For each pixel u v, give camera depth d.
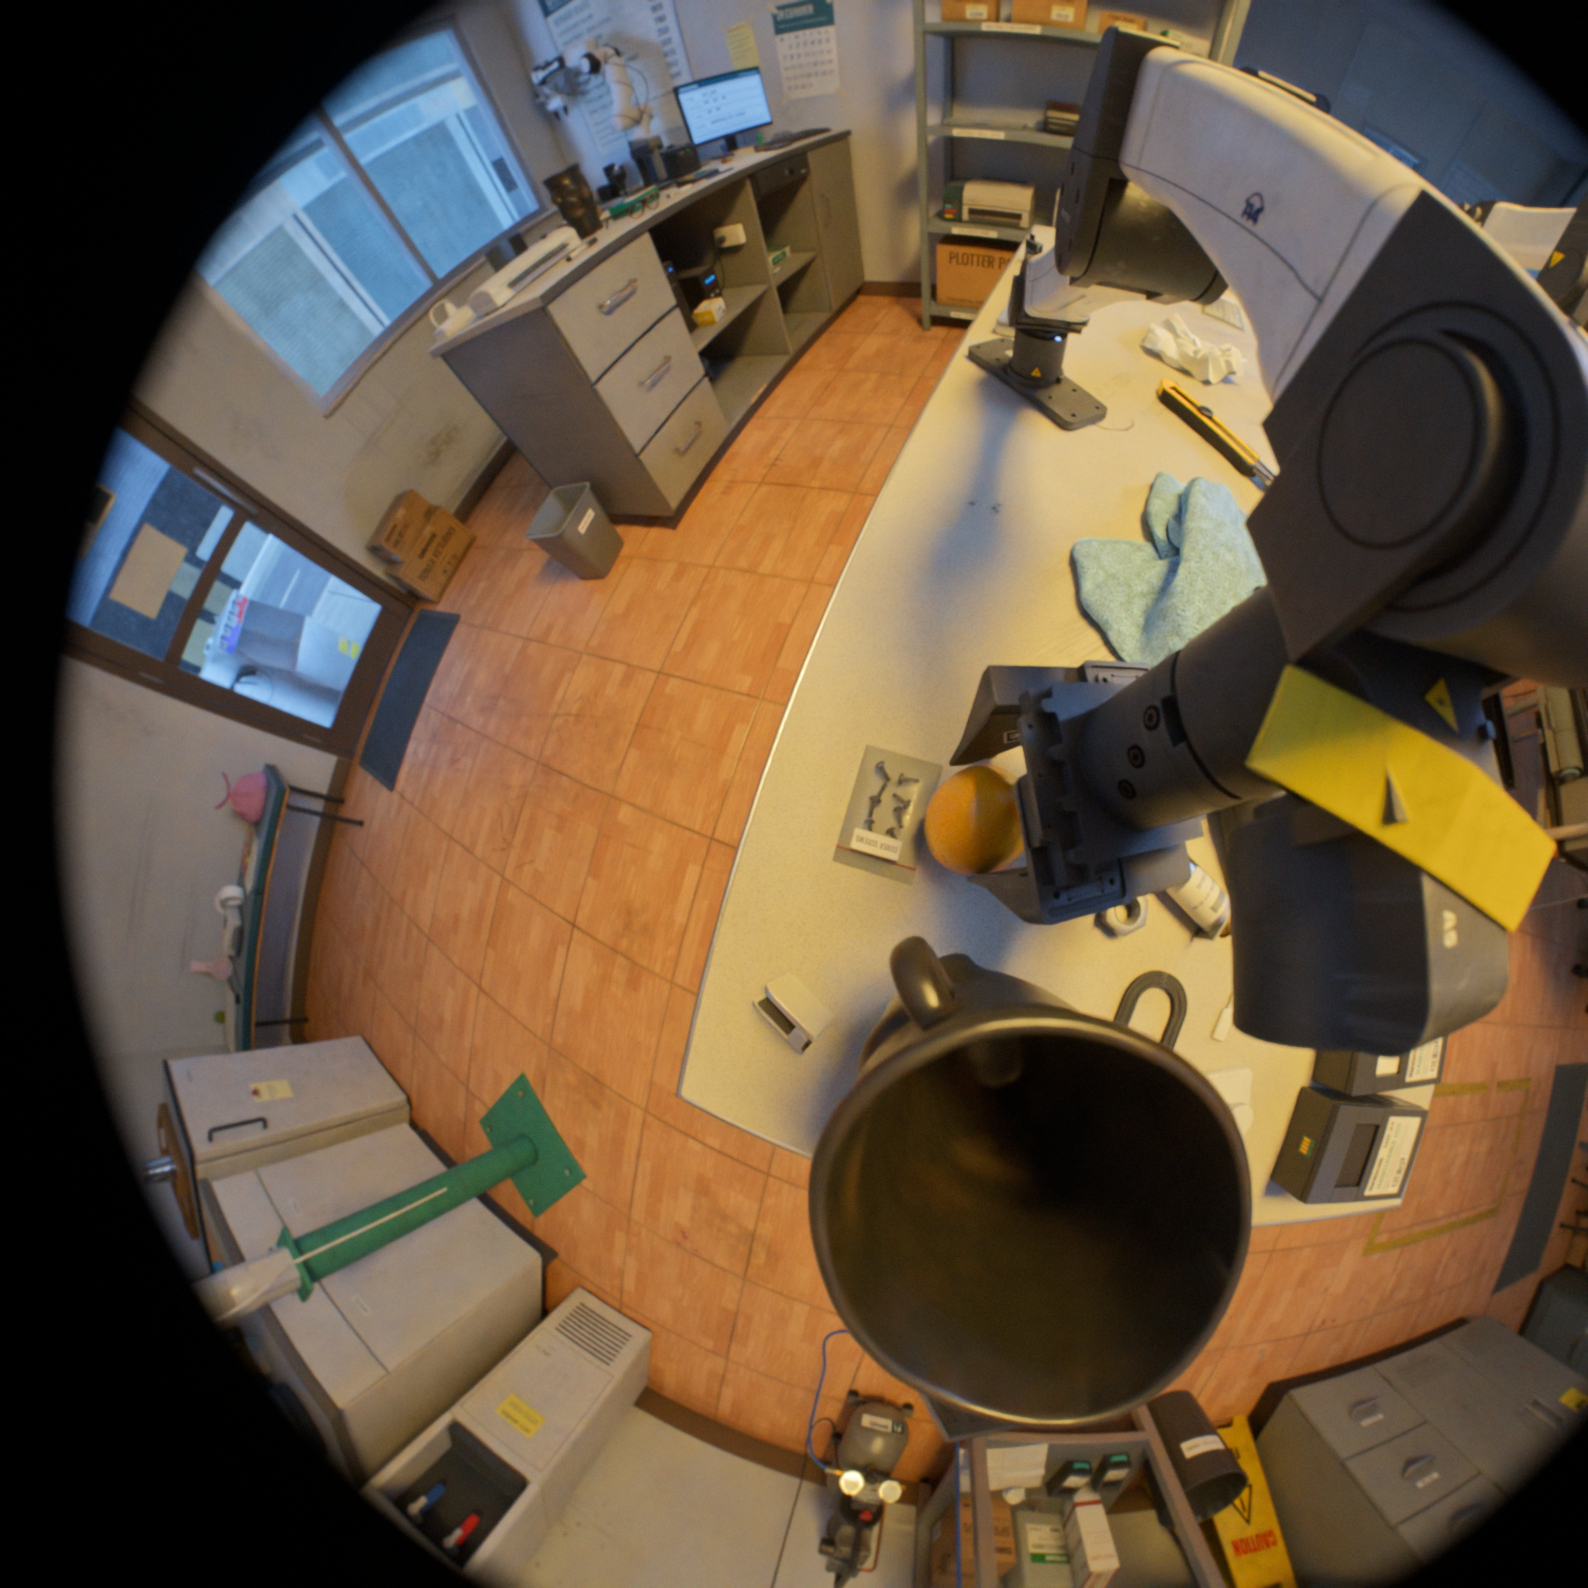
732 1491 0.405
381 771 1.162
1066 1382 0.066
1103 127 0.078
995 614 0.348
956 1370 0.069
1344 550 0.051
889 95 0.800
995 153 1.008
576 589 1.326
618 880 1.077
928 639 0.343
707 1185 0.876
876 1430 0.548
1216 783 0.124
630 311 0.735
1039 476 0.388
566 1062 0.943
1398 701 0.060
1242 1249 0.069
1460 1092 0.833
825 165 0.985
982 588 0.354
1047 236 0.602
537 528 1.093
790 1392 0.684
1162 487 0.364
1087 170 0.098
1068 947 0.288
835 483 1.396
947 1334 0.080
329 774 1.061
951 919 0.294
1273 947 0.083
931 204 1.288
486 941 1.019
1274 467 0.409
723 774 1.148
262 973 0.662
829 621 0.348
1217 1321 0.062
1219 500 0.345
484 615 1.329
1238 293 0.071
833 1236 0.077
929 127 0.794
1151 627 0.318
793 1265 0.822
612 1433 0.411
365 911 1.015
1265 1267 0.764
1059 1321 0.088
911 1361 0.067
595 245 0.563
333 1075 0.614
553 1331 0.532
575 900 1.061
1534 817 0.988
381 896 1.035
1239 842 0.099
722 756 1.160
